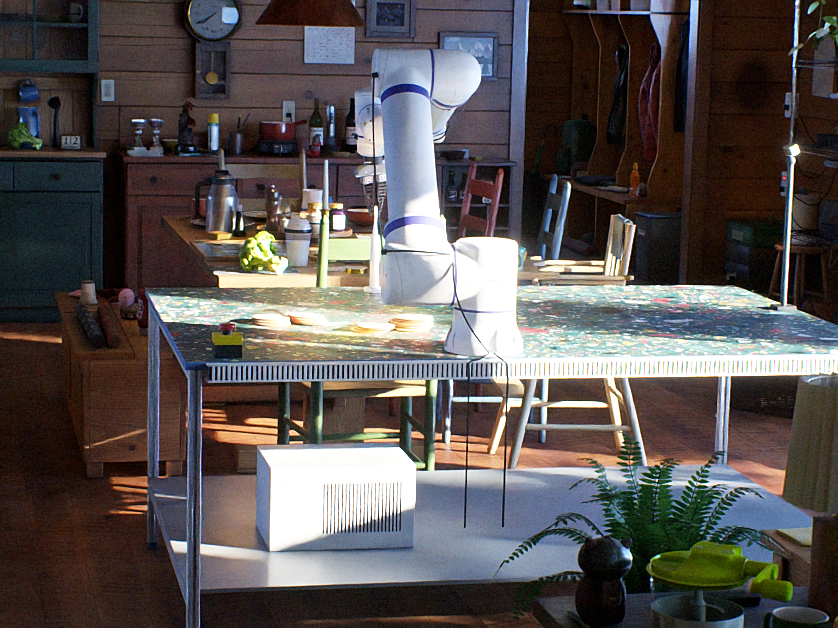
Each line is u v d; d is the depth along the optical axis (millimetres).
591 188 14169
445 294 5058
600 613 3157
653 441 8000
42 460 7402
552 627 3203
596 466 3628
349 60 11139
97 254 10546
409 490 5446
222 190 8037
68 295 8410
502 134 11410
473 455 7667
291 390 8557
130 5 10844
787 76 11738
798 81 11750
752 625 3190
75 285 10548
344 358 4996
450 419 7862
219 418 8235
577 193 14702
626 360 5096
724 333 5543
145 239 10578
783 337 5499
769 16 11658
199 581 4995
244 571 5197
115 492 6947
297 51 11082
